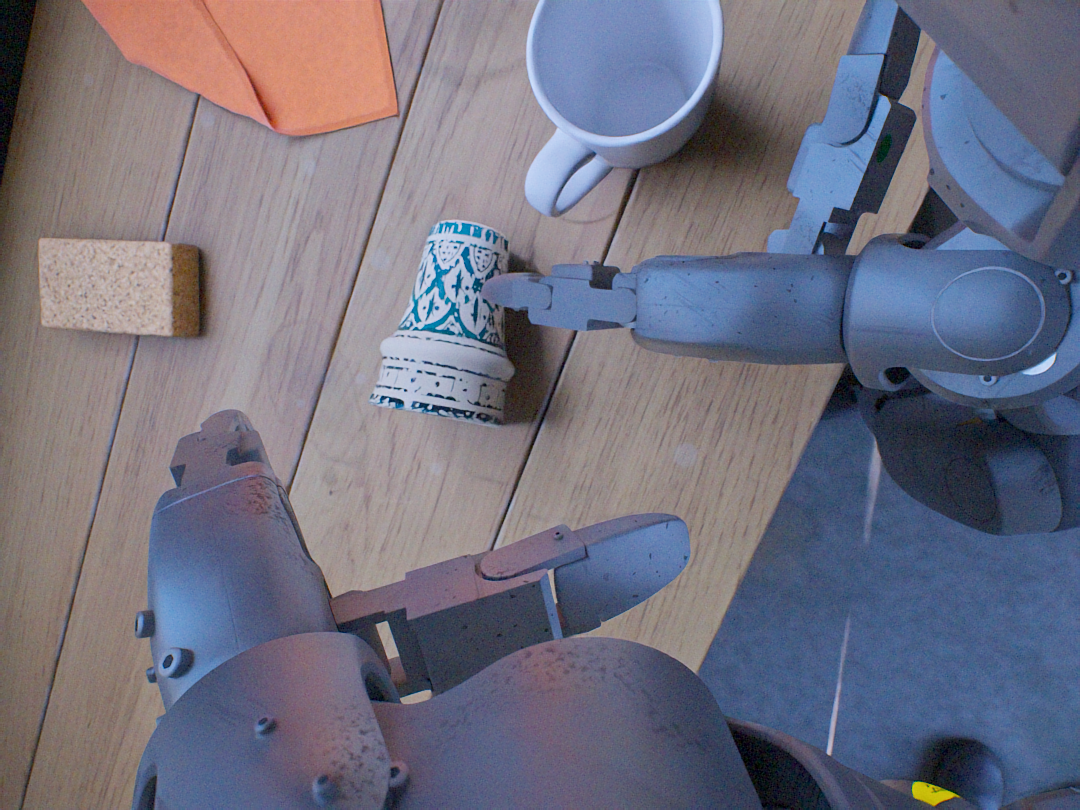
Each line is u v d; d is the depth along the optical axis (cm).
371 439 44.5
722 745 10.5
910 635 120.0
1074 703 114.7
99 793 54.1
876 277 20.6
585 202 39.2
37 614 53.6
